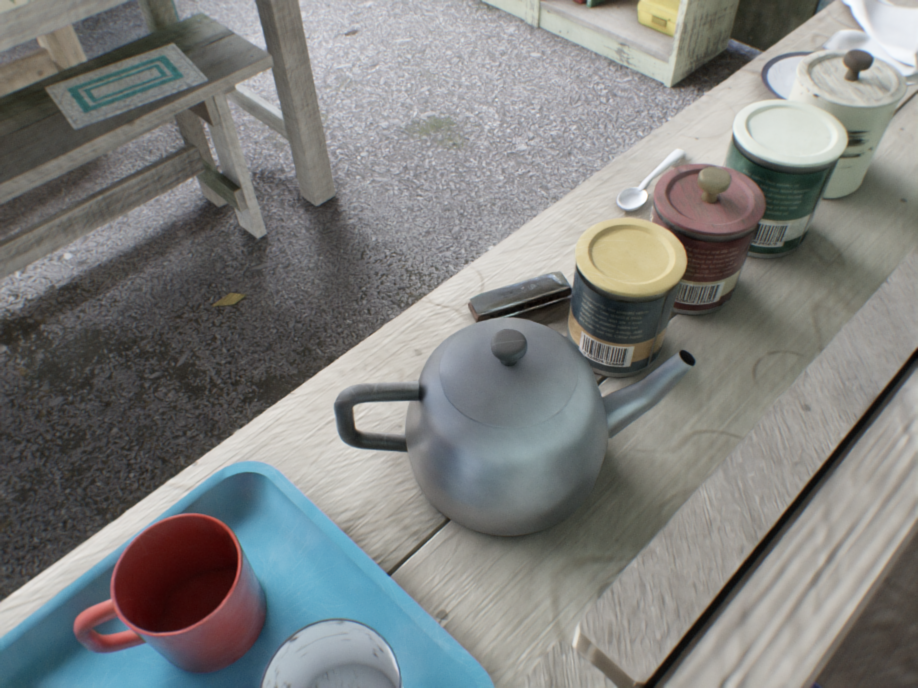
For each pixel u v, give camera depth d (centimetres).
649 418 70.6
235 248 194.0
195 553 59.1
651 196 90.5
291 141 191.5
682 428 69.8
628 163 94.6
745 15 238.1
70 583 61.9
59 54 221.0
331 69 246.6
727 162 79.9
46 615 57.8
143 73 162.8
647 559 23.4
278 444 69.8
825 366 28.0
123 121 152.4
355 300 181.5
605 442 62.4
